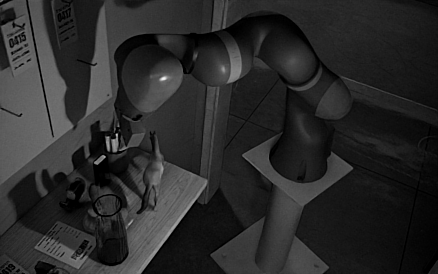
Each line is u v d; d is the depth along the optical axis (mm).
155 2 1469
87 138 1393
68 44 1075
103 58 1287
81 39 1169
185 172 1433
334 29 3403
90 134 1401
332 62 3563
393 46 3274
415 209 2686
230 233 2387
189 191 1374
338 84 1458
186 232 2358
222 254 2257
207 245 2313
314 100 1443
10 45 914
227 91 2127
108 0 1243
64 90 1180
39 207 1260
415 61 3262
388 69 3388
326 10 3349
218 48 1038
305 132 1634
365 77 3508
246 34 1113
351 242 2440
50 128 1183
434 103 3374
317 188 1710
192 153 2325
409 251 2439
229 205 2533
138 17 1410
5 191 1134
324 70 1402
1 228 1167
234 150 2888
